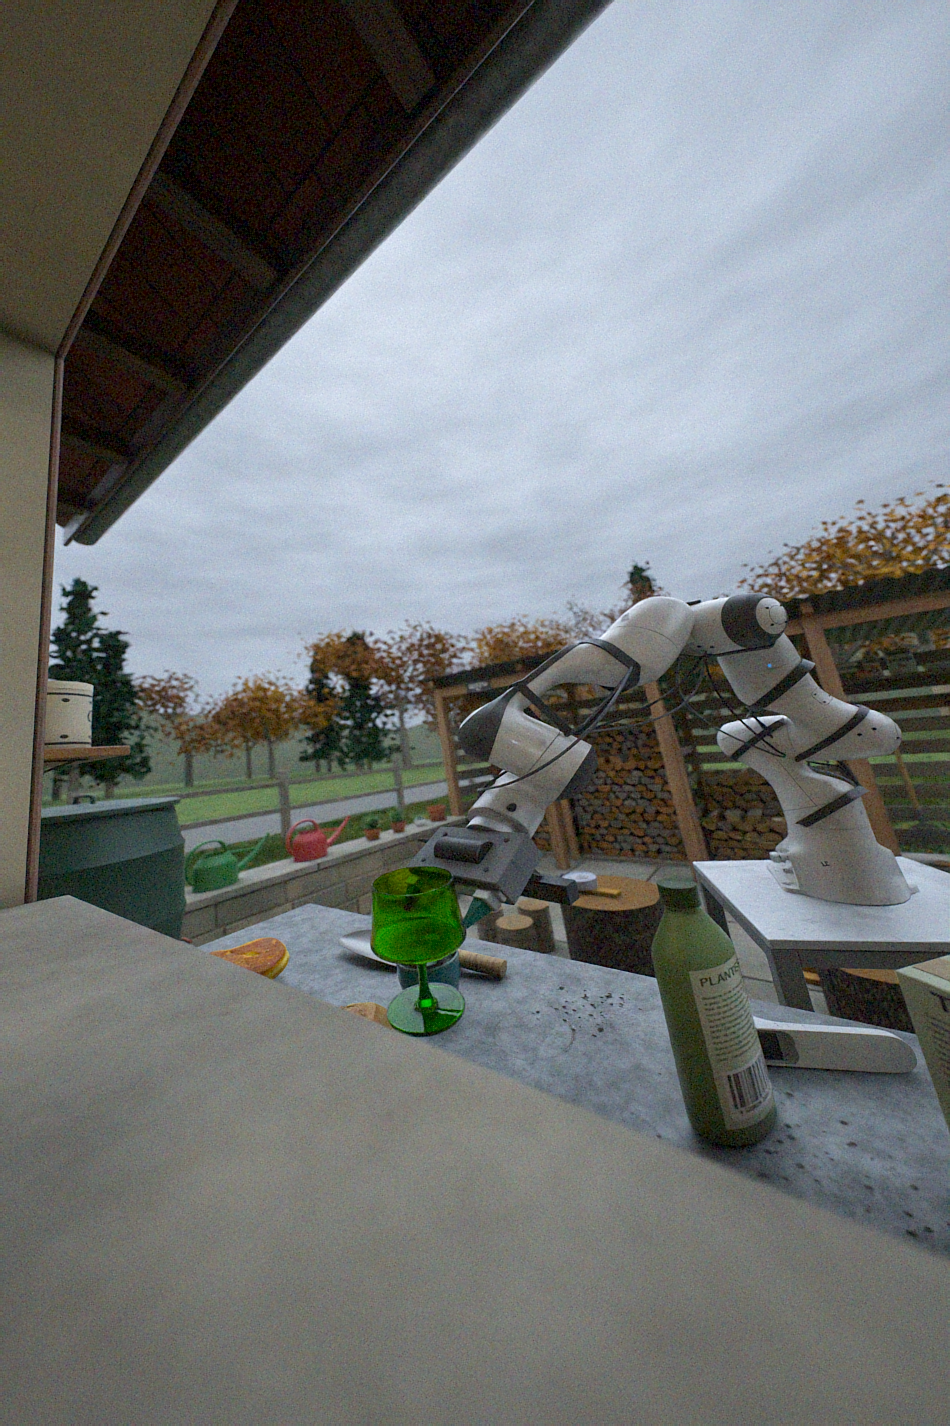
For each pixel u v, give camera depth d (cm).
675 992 35.4
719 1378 9.3
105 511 240.0
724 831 302.1
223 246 119.8
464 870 46.1
